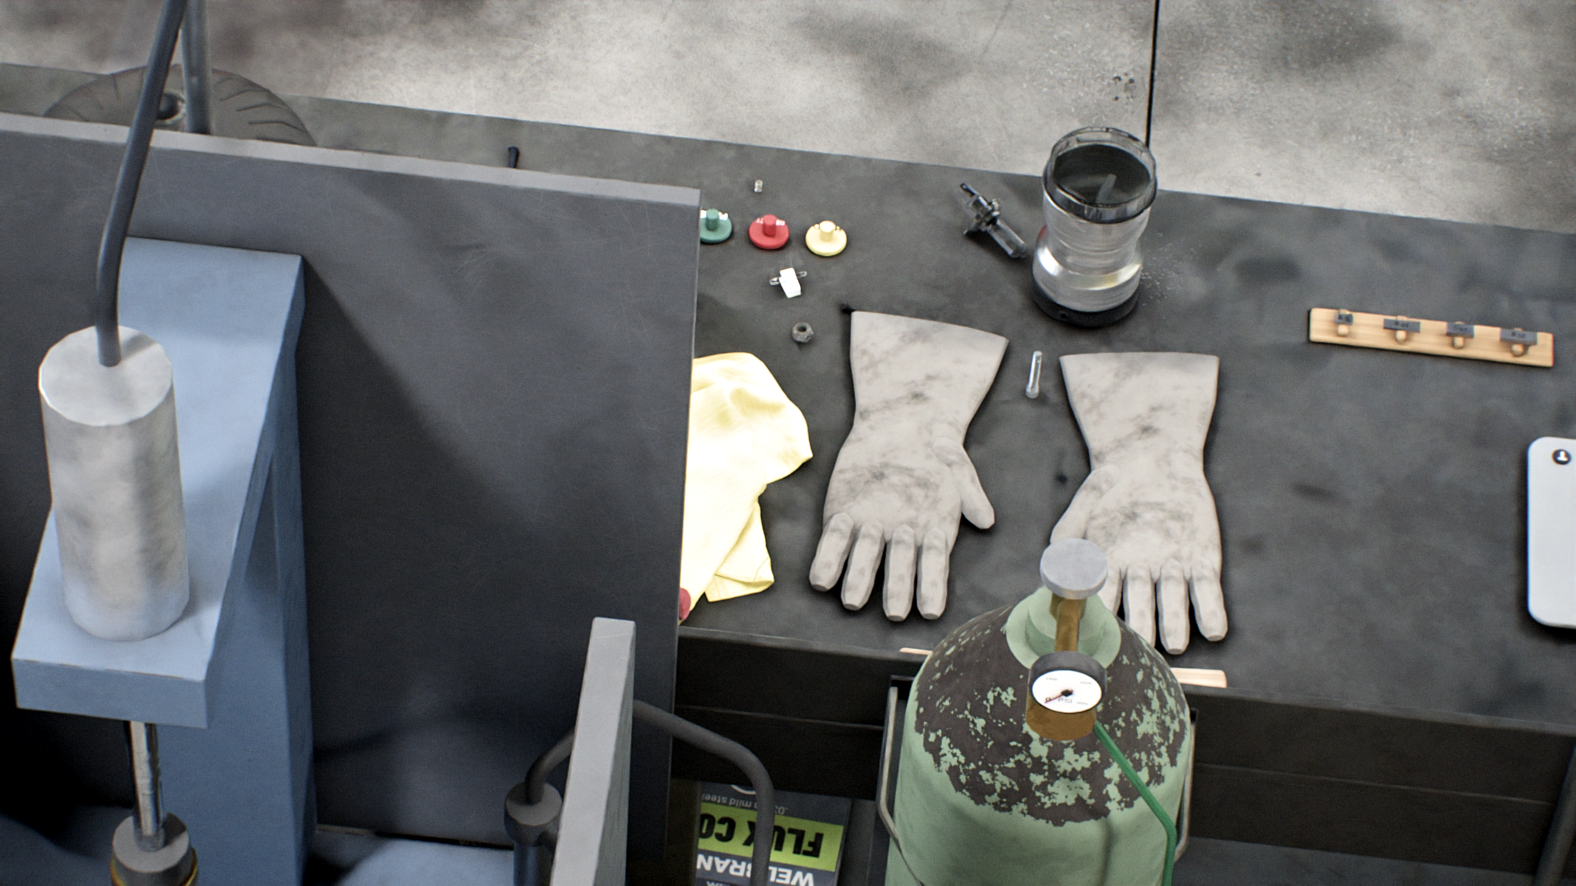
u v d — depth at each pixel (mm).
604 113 5677
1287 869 4765
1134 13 5834
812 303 4347
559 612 3810
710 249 4384
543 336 3543
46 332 3601
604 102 5689
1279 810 4071
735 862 4652
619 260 3467
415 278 3507
